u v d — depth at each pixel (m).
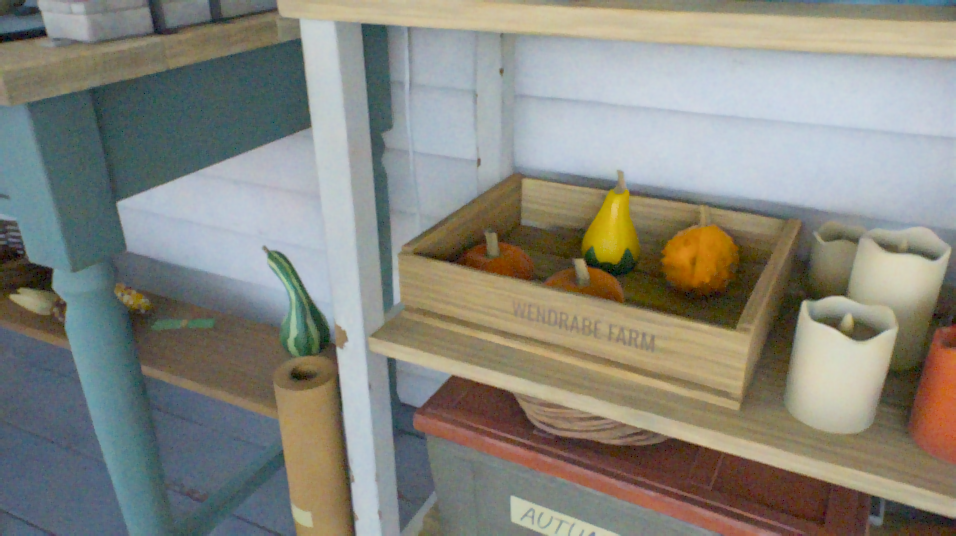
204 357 1.267
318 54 0.693
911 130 0.887
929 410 0.633
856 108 0.906
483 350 0.791
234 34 0.765
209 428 1.411
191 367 1.241
